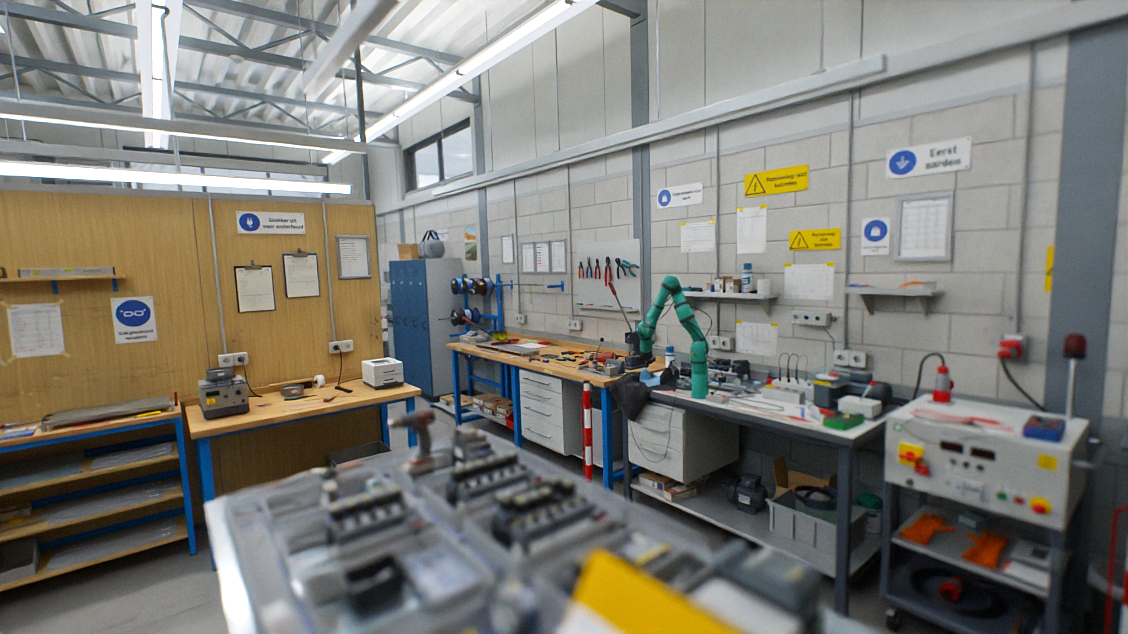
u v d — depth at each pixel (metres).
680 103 3.682
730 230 3.458
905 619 2.395
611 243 4.336
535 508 1.564
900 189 2.659
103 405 3.045
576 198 4.664
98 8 4.392
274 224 3.607
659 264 3.969
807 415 2.600
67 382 2.999
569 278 4.846
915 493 2.730
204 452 2.880
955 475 2.074
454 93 5.628
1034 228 2.270
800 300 3.125
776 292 3.241
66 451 3.015
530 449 4.720
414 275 6.418
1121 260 2.075
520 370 4.358
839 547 2.387
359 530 1.469
